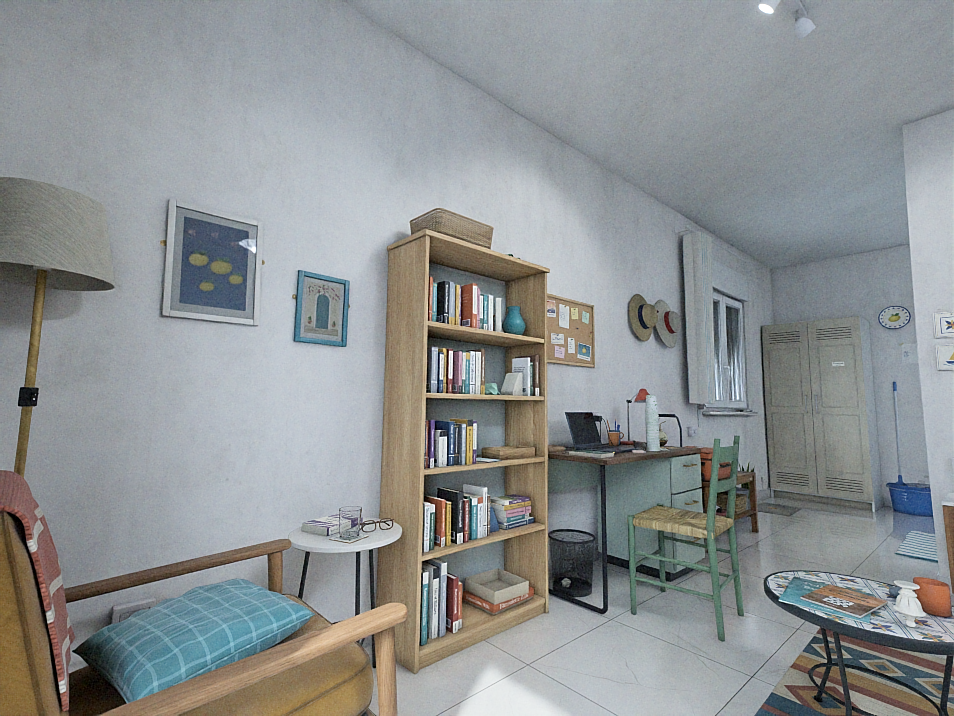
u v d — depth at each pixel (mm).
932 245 2891
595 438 2934
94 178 1497
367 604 2018
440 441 2000
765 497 5388
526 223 2895
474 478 2446
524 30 2277
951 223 2842
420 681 1756
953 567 2447
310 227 1955
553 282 3040
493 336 2248
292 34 1963
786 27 2264
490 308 2255
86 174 1485
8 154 1375
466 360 2136
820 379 5221
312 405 1910
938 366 2823
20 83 1404
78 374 1438
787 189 3902
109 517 1466
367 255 2127
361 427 2051
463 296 2216
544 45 2368
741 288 5269
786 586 1617
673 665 1895
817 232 4849
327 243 2001
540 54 2427
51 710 718
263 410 1782
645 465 2914
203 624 1032
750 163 3490
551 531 2728
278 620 1088
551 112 2897
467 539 2049
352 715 1002
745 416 5181
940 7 2175
